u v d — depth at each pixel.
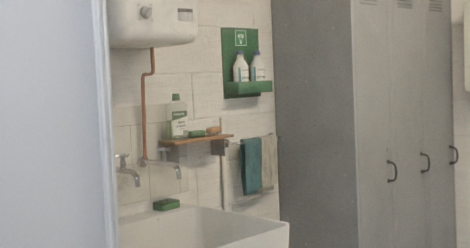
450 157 3.106
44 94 1.017
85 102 1.076
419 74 2.863
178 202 2.298
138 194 2.244
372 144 2.578
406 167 2.787
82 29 1.071
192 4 2.037
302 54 2.653
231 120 2.603
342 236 2.570
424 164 2.911
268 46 2.768
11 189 0.976
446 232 3.083
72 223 1.059
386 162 2.661
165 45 2.086
